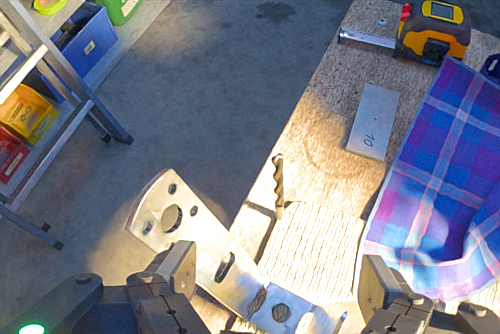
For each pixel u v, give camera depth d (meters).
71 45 1.358
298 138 0.422
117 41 1.567
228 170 1.317
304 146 0.417
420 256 0.335
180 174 1.325
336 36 0.483
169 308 0.097
